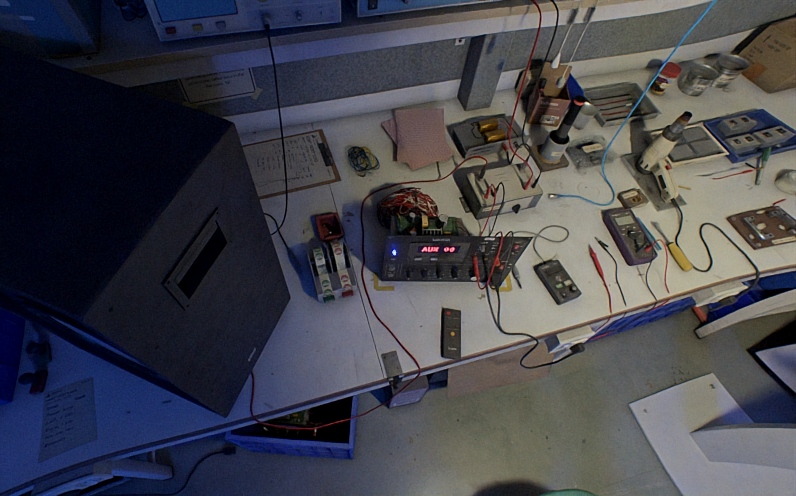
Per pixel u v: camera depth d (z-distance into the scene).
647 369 1.937
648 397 1.860
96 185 0.528
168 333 0.610
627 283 1.220
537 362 1.576
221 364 0.825
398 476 1.680
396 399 1.668
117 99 0.606
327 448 1.481
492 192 1.275
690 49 1.714
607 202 1.365
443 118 1.471
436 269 1.133
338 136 1.462
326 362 1.070
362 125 1.493
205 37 0.787
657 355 1.972
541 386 1.882
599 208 1.352
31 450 0.945
